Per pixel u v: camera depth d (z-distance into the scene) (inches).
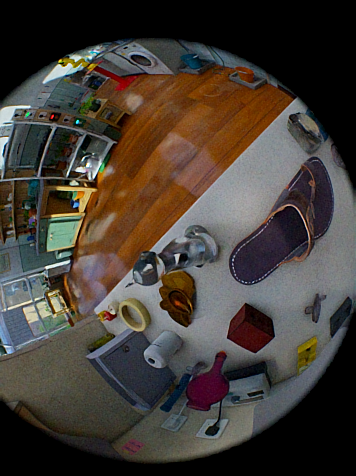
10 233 54.32
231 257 7.35
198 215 8.66
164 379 11.67
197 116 30.63
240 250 6.95
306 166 2.52
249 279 6.80
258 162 5.35
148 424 8.15
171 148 40.32
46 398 5.58
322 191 2.46
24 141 27.24
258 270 6.39
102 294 84.36
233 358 8.19
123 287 14.65
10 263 61.08
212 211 8.04
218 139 30.12
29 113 13.61
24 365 7.31
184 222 9.35
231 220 7.43
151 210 50.67
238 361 7.87
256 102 14.39
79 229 88.17
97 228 73.65
